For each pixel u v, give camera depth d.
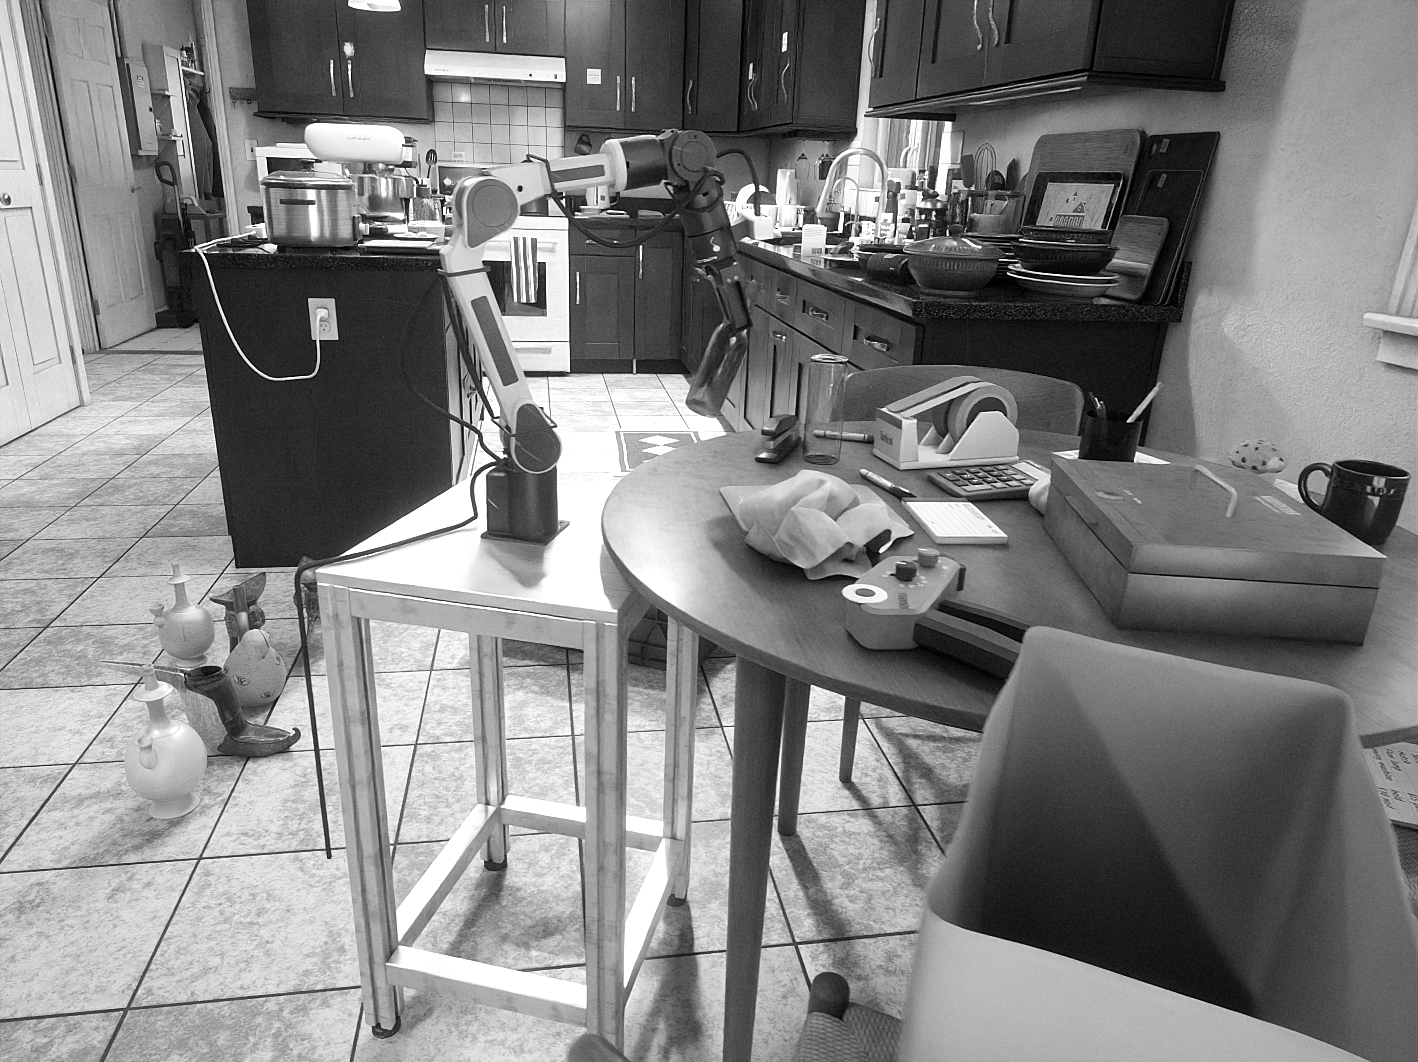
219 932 1.535
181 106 7.381
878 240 3.481
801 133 4.524
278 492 2.841
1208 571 0.927
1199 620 0.945
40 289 4.301
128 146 6.397
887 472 1.444
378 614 1.123
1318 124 1.859
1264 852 0.641
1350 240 1.792
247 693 2.121
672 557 1.089
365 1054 1.335
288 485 2.839
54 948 1.490
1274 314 1.982
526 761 2.013
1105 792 0.671
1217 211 2.141
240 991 1.428
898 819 1.878
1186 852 0.660
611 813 1.139
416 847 1.745
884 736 2.158
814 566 1.039
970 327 2.238
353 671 1.156
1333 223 1.830
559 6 5.398
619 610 1.054
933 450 1.528
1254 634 0.946
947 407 1.497
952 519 1.218
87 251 5.818
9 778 1.888
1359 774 0.523
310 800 1.861
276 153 5.265
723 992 1.462
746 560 1.089
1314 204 1.873
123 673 2.287
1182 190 2.210
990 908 0.742
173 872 1.659
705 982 1.479
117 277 6.199
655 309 5.767
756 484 1.361
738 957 1.206
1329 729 0.599
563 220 5.446
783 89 4.453
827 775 2.008
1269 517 1.012
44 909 1.566
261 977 1.454
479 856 1.729
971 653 0.846
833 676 0.842
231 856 1.705
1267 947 0.656
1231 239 2.100
